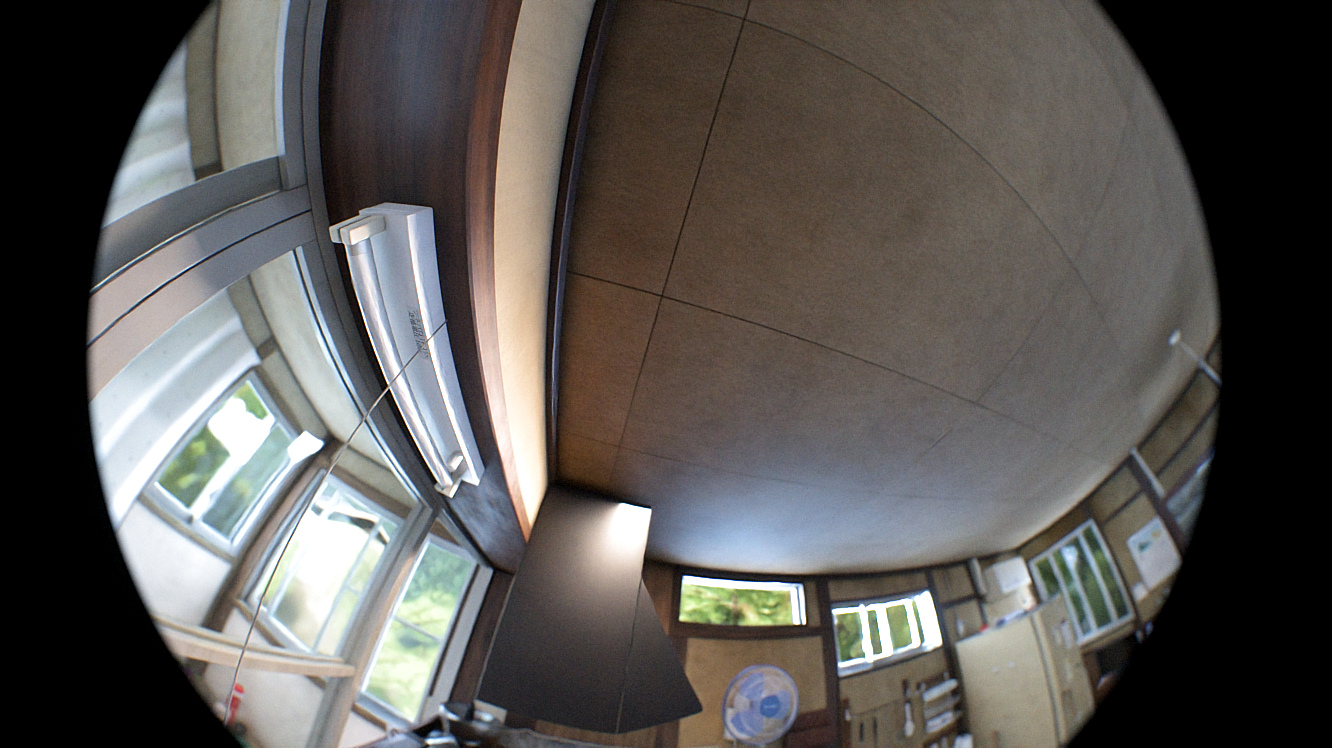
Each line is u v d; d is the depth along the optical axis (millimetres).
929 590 1401
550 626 610
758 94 336
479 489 581
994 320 456
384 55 137
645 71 334
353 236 176
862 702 832
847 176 382
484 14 129
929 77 249
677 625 1197
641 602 724
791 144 372
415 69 151
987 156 286
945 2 155
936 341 518
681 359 632
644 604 720
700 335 593
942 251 410
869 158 357
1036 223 310
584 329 617
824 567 1410
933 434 684
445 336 318
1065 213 266
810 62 291
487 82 176
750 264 496
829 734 682
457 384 369
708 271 514
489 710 670
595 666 552
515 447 556
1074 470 780
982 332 480
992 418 622
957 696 682
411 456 537
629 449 841
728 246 483
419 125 184
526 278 422
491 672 464
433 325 290
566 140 376
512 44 175
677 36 297
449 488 450
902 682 884
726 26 279
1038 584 1180
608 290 559
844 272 476
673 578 1403
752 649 1129
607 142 405
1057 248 314
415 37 132
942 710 642
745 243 476
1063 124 171
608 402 735
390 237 216
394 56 140
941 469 783
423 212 222
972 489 865
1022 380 525
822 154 371
